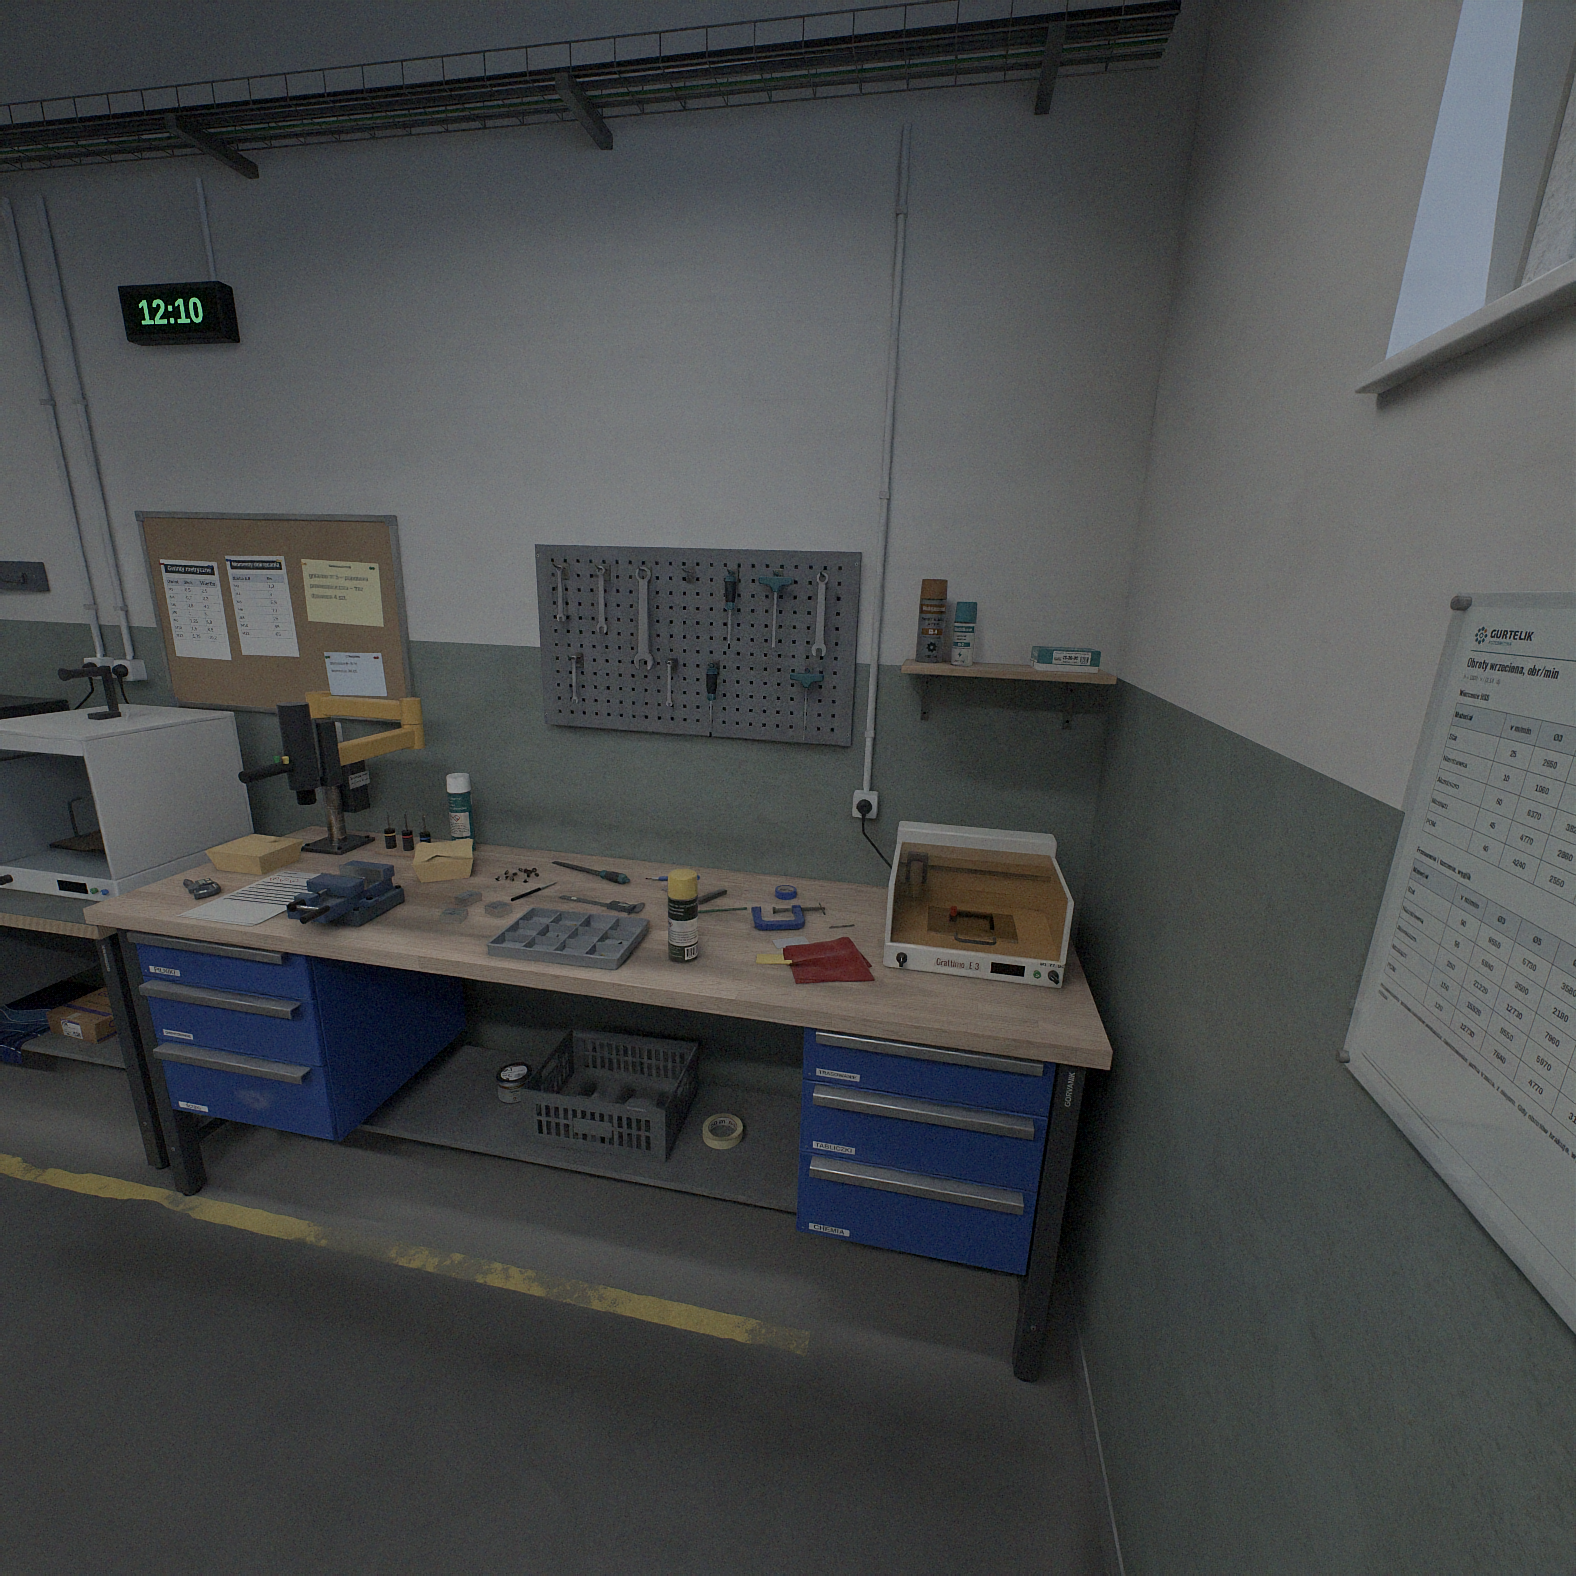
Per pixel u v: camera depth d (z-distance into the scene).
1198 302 1.417
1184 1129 1.139
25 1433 1.471
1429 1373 0.589
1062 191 1.605
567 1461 1.455
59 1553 1.294
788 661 1.959
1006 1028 1.413
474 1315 1.738
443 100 1.663
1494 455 0.602
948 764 1.969
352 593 2.178
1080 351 1.673
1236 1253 0.934
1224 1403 0.932
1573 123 0.684
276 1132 2.286
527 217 1.834
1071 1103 1.437
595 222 1.806
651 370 1.867
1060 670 1.722
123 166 2.004
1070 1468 1.472
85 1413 1.509
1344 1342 0.700
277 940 1.683
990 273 1.670
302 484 2.136
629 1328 1.719
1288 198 1.045
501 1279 1.829
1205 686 1.208
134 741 1.987
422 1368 1.617
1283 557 0.966
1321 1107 0.772
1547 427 0.550
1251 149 1.205
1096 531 1.759
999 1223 1.532
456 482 2.042
